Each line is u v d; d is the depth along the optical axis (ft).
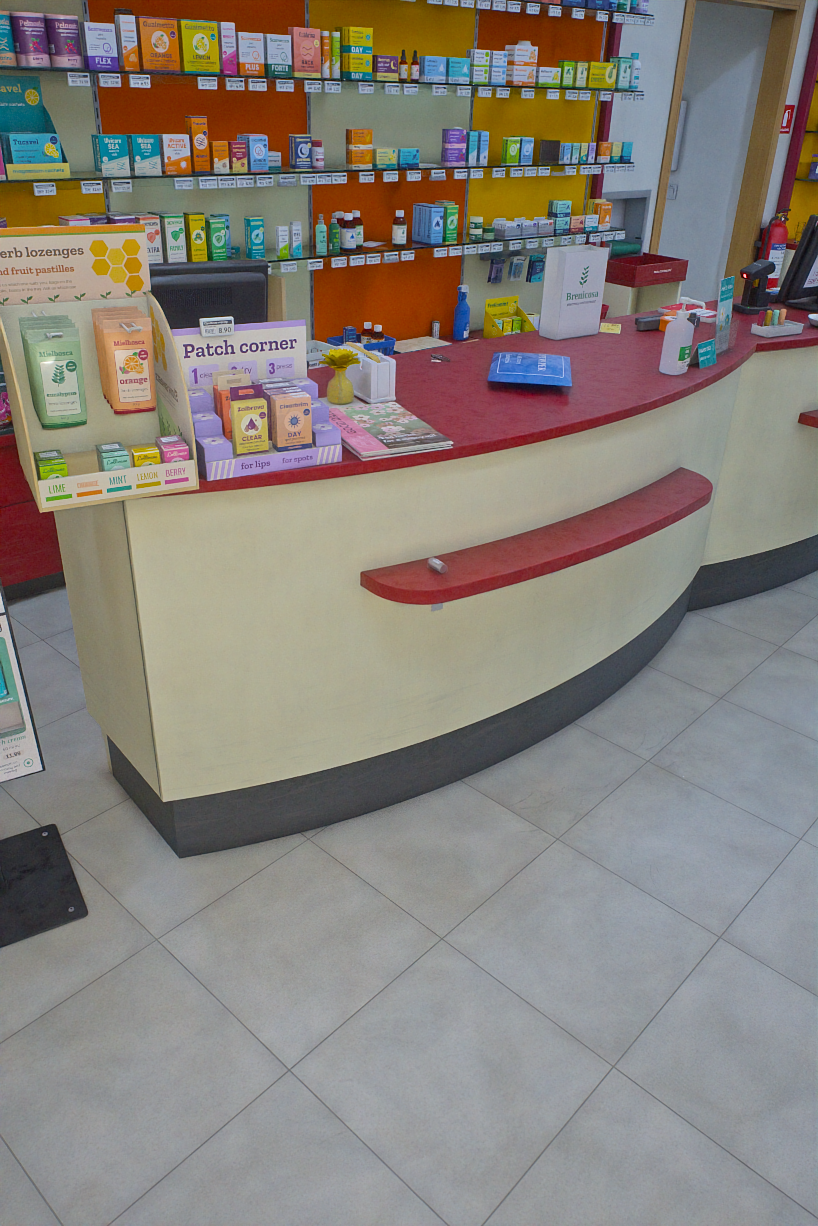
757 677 10.107
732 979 6.633
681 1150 5.543
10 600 11.089
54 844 7.570
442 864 7.535
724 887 7.405
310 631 6.827
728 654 10.506
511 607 7.755
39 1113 5.622
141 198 10.906
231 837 7.555
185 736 6.883
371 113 12.334
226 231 11.305
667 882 7.435
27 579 10.897
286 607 6.651
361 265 13.189
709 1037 6.218
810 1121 5.723
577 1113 5.727
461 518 7.006
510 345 9.190
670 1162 5.478
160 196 11.035
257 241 11.228
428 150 13.122
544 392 7.794
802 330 10.207
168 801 7.287
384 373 7.288
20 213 10.158
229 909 7.059
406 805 8.141
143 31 9.509
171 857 7.512
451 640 7.519
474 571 6.826
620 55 14.619
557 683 8.654
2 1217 5.101
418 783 8.171
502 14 12.989
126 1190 5.247
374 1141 5.537
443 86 11.855
